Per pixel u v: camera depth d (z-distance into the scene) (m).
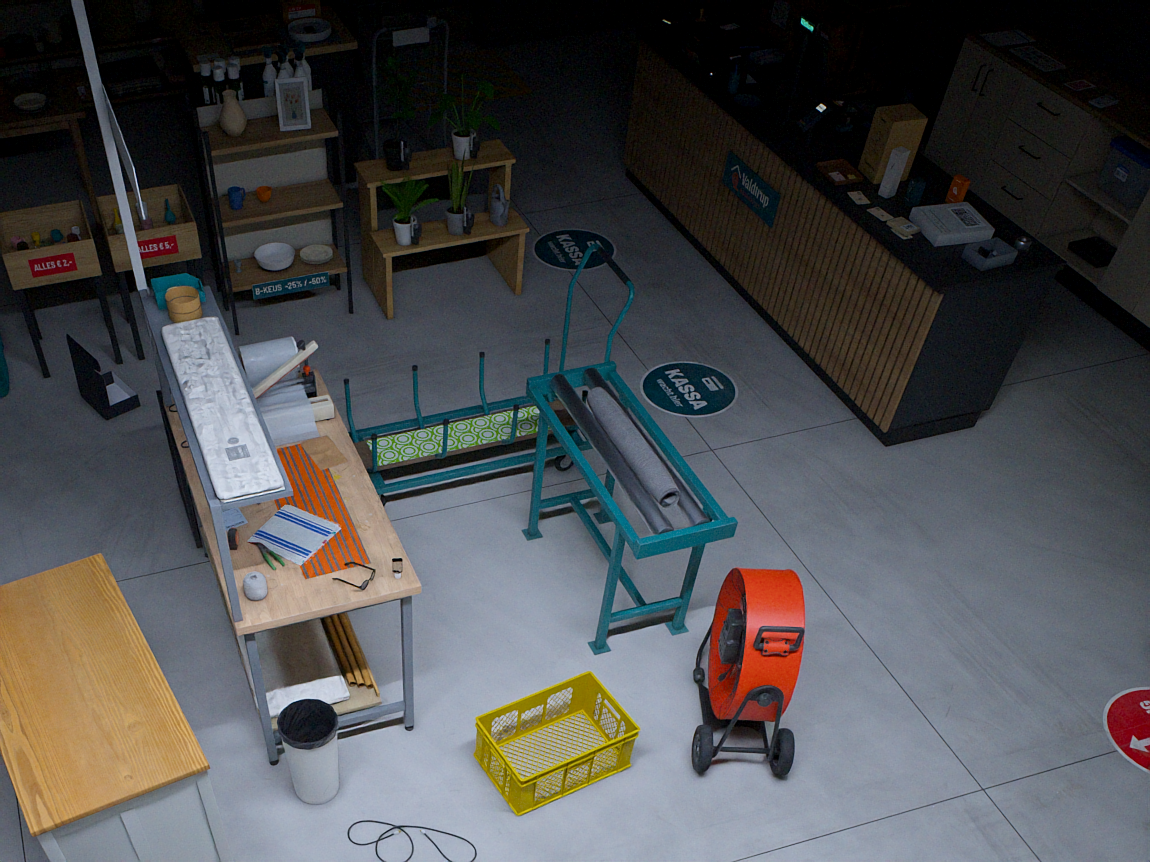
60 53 8.046
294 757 4.284
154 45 8.490
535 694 4.558
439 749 4.721
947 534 5.480
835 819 4.462
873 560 5.377
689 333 6.603
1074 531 5.474
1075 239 6.861
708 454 5.901
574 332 6.634
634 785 4.585
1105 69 6.577
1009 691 4.853
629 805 4.524
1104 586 5.237
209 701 4.912
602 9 9.282
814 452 5.893
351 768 4.668
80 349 5.972
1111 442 5.894
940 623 5.112
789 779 4.587
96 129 8.450
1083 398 6.134
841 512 5.596
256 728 4.812
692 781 4.591
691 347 6.513
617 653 5.038
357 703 4.619
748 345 6.514
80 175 7.995
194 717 4.857
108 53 8.440
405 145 6.316
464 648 5.076
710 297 6.839
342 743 4.751
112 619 3.941
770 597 4.168
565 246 7.247
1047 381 6.237
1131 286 6.325
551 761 4.670
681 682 4.924
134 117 8.565
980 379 5.714
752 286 6.613
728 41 6.896
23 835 4.494
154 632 5.179
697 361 6.425
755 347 6.500
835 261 5.830
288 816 4.525
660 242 7.255
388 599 4.051
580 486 5.761
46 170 8.054
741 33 6.968
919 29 7.847
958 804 4.494
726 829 4.443
